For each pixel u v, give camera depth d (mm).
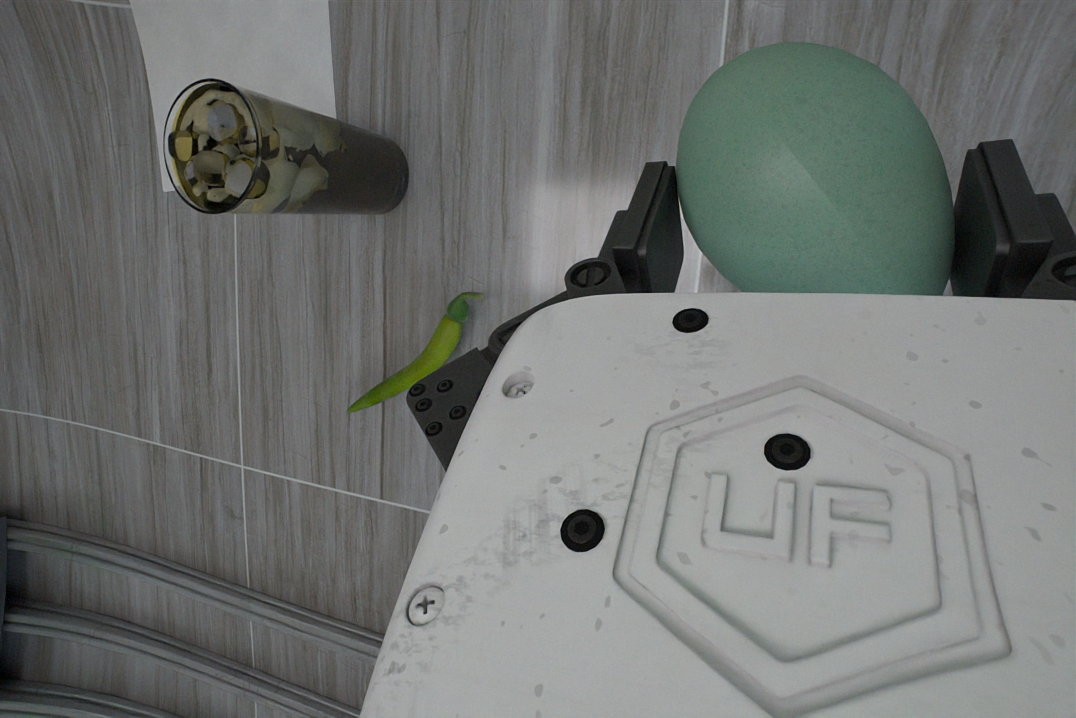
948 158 363
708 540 69
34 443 699
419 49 464
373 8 471
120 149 583
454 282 486
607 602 67
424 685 67
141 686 706
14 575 742
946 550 61
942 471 67
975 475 66
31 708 725
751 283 148
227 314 570
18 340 677
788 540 66
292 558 593
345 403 541
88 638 690
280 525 591
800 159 126
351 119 493
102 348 638
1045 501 63
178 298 588
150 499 650
